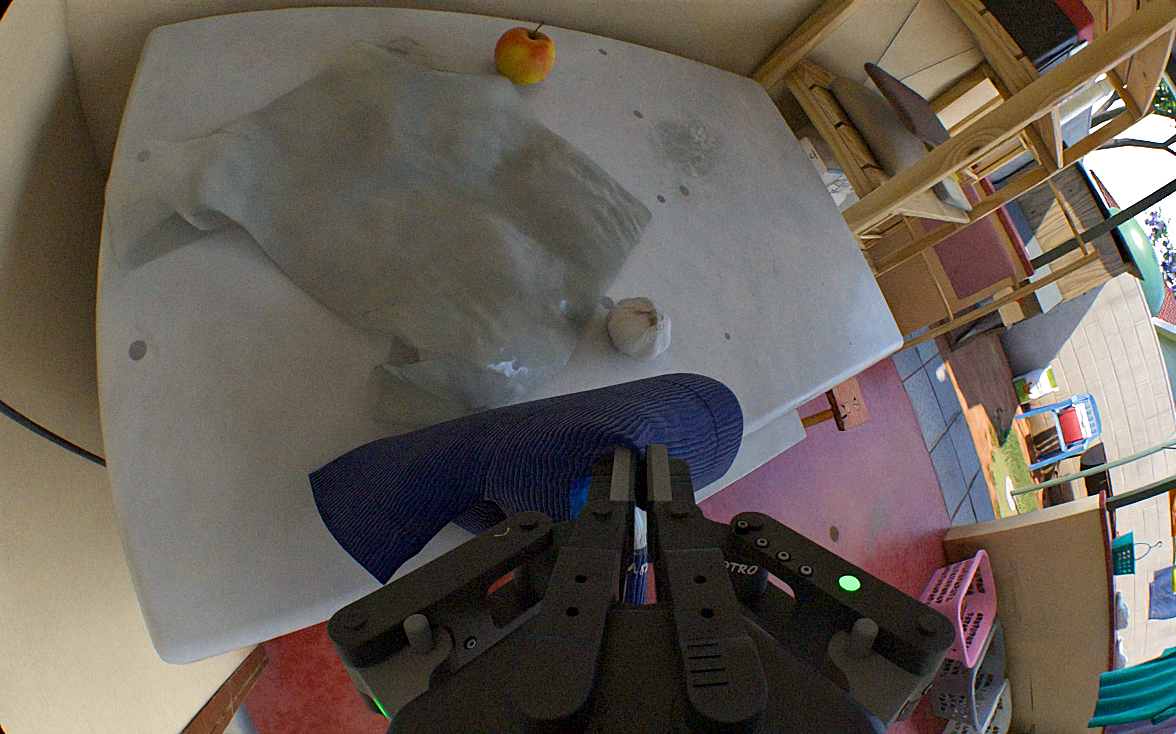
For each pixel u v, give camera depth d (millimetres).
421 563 251
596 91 486
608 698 67
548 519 115
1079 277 2148
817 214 648
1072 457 3519
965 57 934
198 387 216
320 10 339
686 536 107
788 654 73
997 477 2915
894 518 1944
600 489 137
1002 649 1773
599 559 93
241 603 192
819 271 586
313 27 329
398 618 82
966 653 1528
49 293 260
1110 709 940
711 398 208
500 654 76
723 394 215
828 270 601
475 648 97
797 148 707
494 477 190
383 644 78
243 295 245
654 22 645
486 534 109
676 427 179
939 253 1396
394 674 76
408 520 192
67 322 301
